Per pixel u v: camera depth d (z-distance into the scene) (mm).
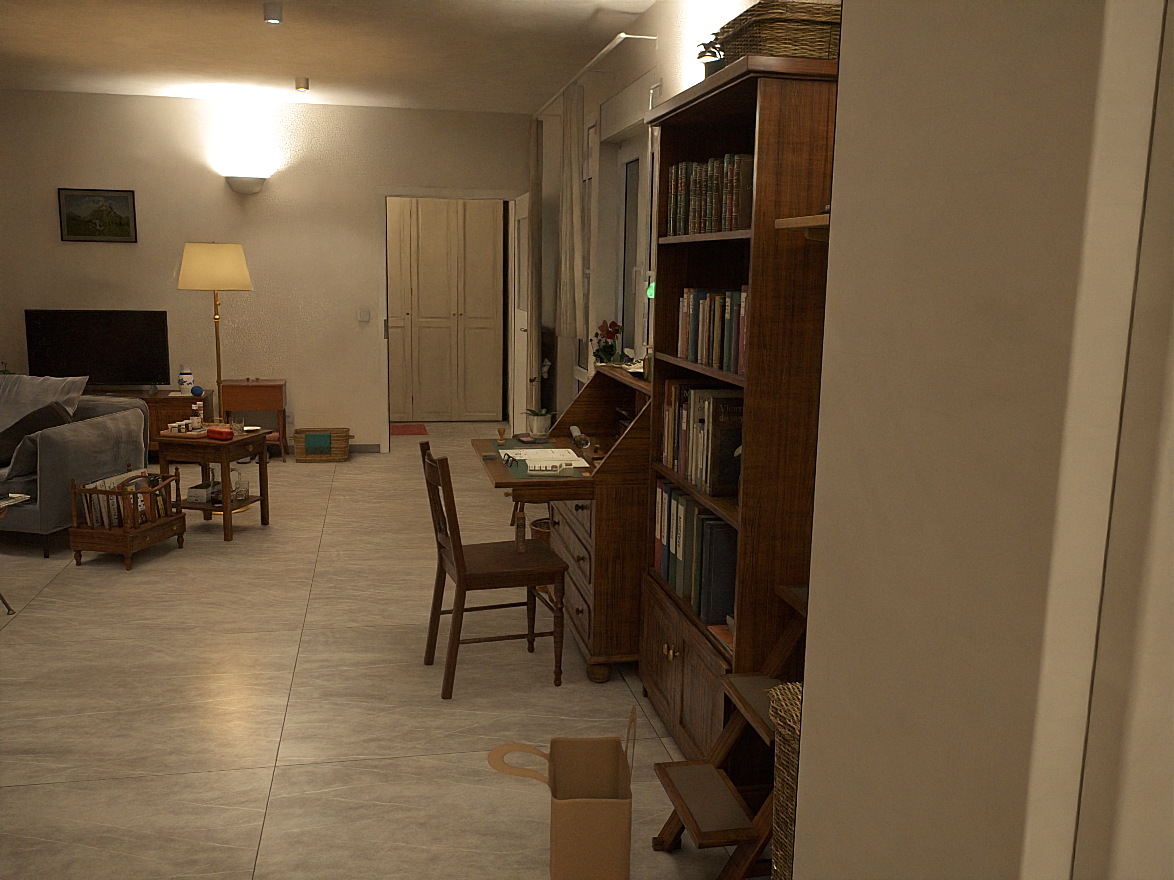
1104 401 223
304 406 8119
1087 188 215
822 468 345
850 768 328
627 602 3726
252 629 4255
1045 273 228
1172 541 215
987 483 251
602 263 5927
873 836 313
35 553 5289
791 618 2714
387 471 7549
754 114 3038
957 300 263
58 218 7539
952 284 265
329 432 8115
